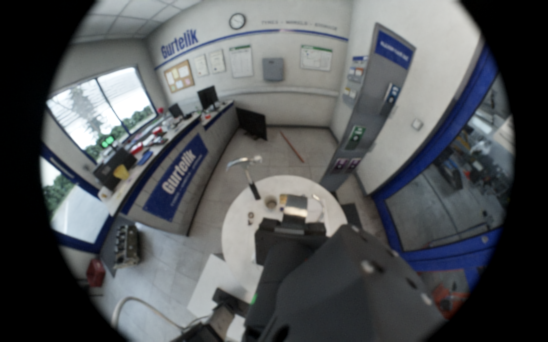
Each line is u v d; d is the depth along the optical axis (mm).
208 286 230
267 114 2328
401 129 654
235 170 1596
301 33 1131
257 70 1640
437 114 281
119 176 300
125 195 278
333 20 878
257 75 1711
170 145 735
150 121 1517
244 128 2296
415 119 469
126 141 950
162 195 612
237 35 1142
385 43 217
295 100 2068
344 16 779
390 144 810
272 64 1496
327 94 1869
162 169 644
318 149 1943
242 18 918
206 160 1338
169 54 1094
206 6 643
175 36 876
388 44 214
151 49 852
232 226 428
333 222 433
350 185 1350
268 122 2479
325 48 1263
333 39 1126
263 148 1974
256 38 1211
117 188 283
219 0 617
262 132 1936
